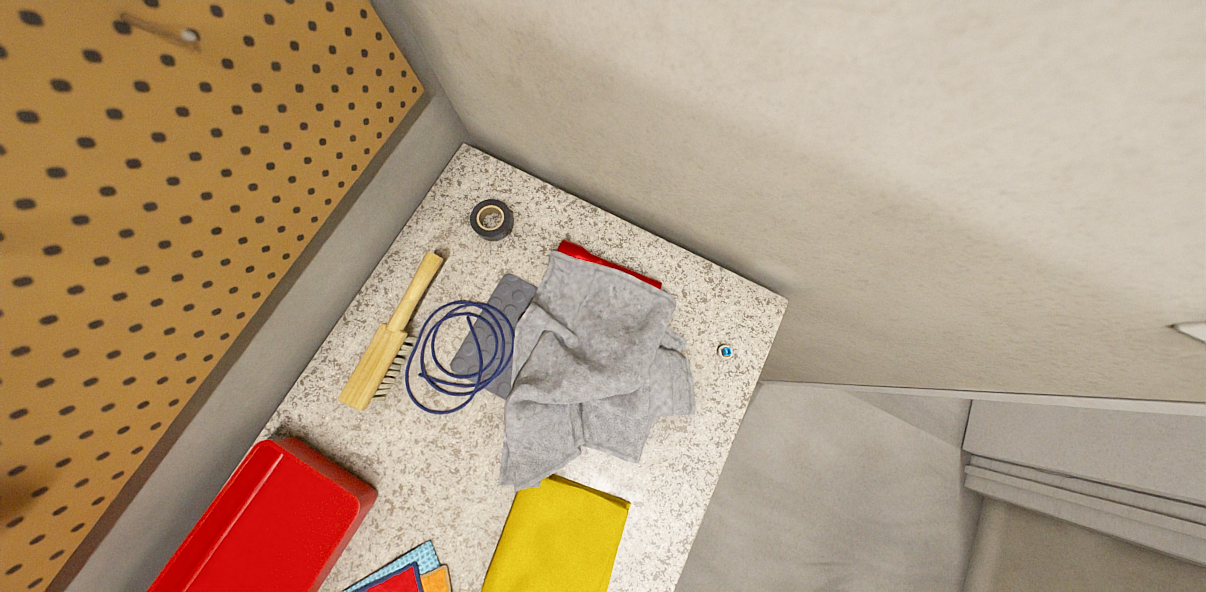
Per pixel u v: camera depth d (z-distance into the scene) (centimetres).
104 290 26.2
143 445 33.4
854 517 128.0
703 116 32.2
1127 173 20.9
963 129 23.0
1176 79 16.7
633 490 47.0
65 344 25.6
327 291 47.5
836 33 21.5
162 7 22.7
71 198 22.9
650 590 44.4
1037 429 114.2
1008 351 42.5
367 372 45.5
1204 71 16.1
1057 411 111.3
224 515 43.6
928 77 21.3
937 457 133.3
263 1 26.9
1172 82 16.9
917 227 32.0
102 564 37.1
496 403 49.1
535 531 43.8
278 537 44.7
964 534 127.5
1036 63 18.5
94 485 31.3
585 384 43.9
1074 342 35.8
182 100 25.4
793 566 124.1
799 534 126.4
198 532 41.3
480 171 57.2
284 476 46.3
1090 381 40.2
